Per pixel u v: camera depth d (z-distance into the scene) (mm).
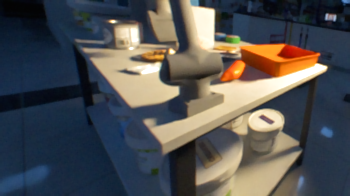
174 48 816
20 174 792
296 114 1697
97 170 866
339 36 3656
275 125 962
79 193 758
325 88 2537
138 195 667
